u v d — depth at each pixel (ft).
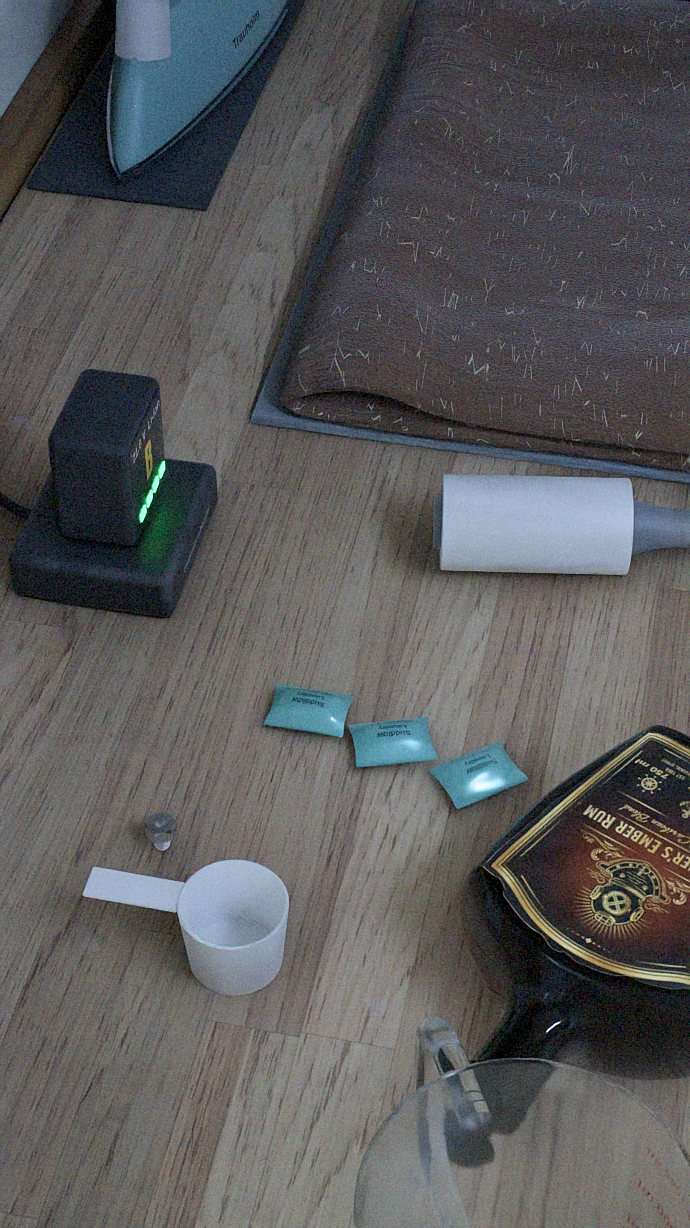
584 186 4.291
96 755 3.251
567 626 3.465
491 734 3.286
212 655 3.413
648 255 4.090
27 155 4.487
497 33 4.668
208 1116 2.778
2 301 4.138
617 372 3.792
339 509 3.681
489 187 4.274
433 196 4.171
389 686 3.363
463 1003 2.912
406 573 3.559
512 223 4.187
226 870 2.939
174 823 3.080
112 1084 2.814
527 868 2.813
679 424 3.695
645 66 4.617
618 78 4.600
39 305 4.128
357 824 3.150
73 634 3.448
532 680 3.373
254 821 3.154
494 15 4.697
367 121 4.609
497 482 3.479
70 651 3.419
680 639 3.444
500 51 4.640
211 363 3.991
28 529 3.494
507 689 3.358
